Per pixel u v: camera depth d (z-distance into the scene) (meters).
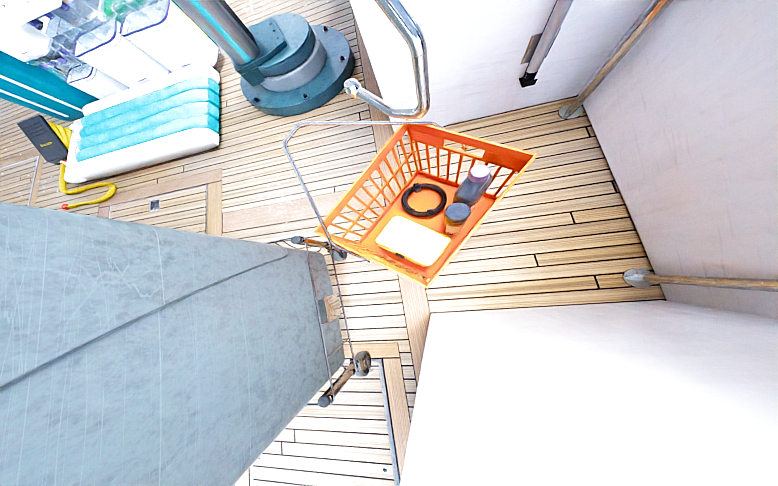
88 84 0.959
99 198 0.953
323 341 0.405
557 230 0.546
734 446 0.128
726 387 0.178
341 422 0.581
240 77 0.914
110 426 0.152
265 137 0.822
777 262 0.304
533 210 0.567
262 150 0.814
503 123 0.625
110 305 0.167
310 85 0.754
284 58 0.672
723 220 0.350
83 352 0.151
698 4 0.326
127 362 0.169
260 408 0.262
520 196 0.580
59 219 0.160
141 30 0.771
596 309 0.451
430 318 0.521
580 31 0.420
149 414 0.172
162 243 0.216
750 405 0.157
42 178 1.119
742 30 0.291
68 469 0.133
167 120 0.846
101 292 0.165
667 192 0.422
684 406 0.162
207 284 0.242
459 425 0.166
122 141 0.870
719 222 0.355
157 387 0.181
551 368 0.236
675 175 0.402
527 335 0.342
